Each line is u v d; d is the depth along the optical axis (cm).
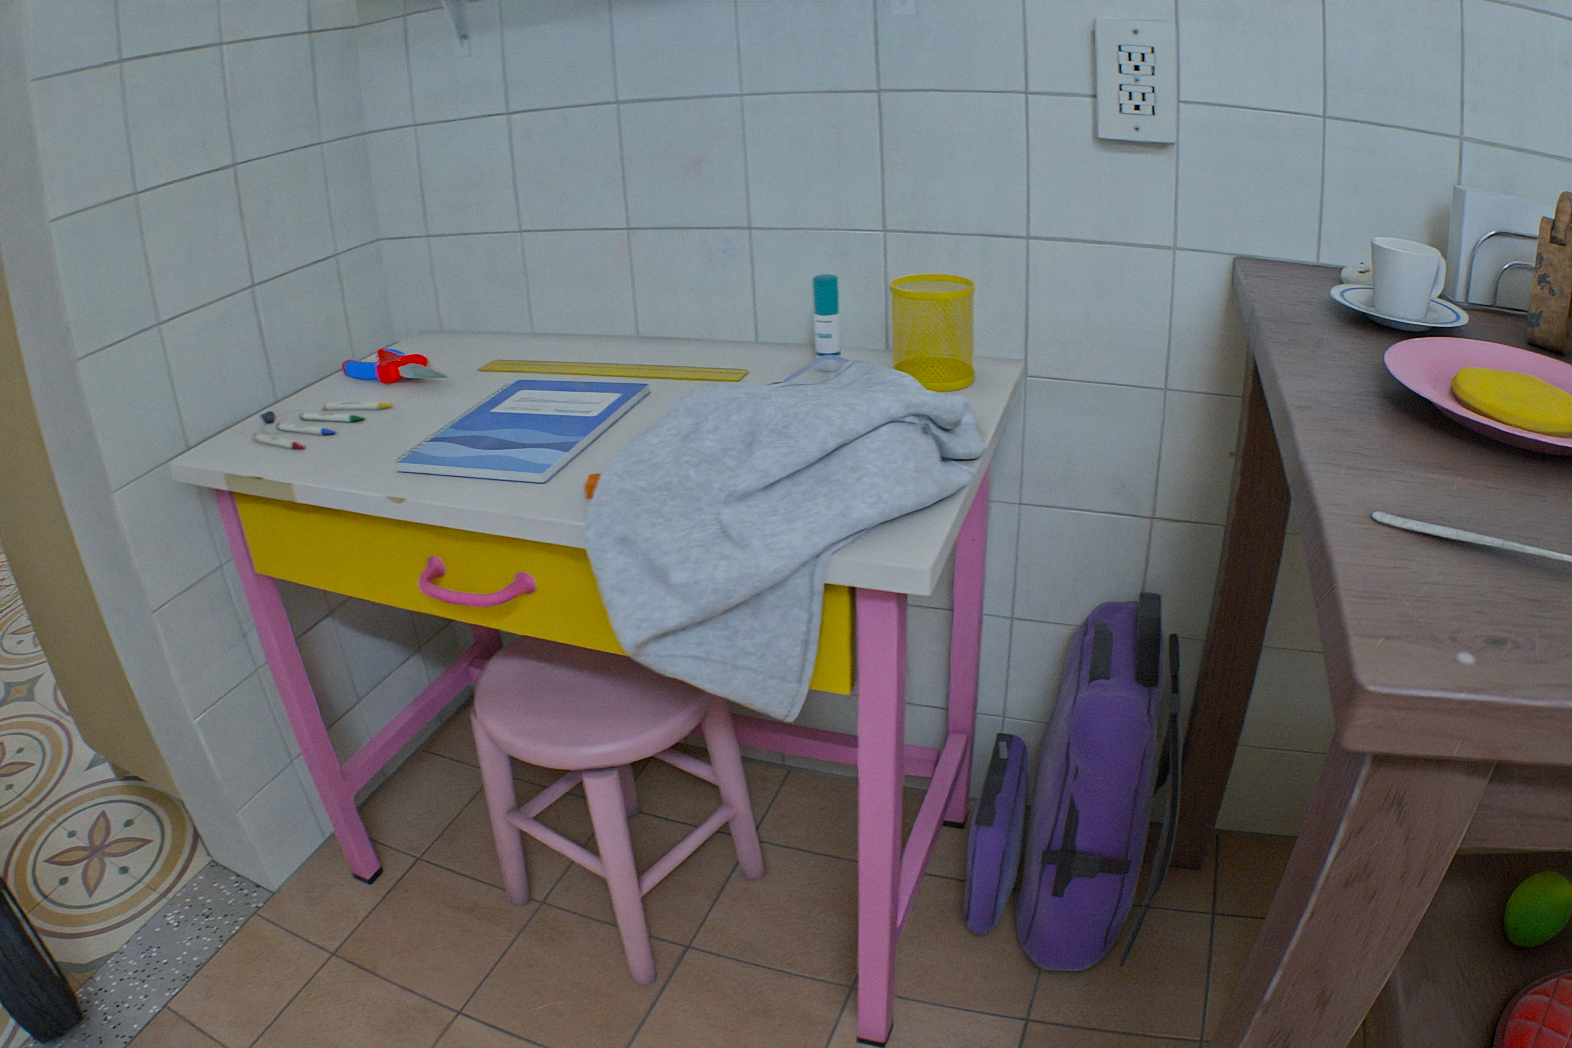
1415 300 65.2
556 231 116.2
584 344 116.3
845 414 71.1
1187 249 91.8
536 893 117.5
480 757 105.1
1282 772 111.3
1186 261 92.2
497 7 105.9
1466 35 70.9
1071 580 111.4
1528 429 45.5
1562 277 57.8
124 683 114.2
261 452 91.4
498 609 84.7
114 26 78.6
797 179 103.2
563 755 92.7
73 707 127.7
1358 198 82.6
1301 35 78.1
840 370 94.2
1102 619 99.2
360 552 88.7
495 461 82.6
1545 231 58.2
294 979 101.5
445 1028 97.0
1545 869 50.5
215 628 105.4
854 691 128.9
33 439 99.5
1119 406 101.1
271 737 114.9
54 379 86.5
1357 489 42.2
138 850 119.8
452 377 108.4
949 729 118.7
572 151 110.8
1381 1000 50.3
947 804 109.5
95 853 117.9
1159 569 106.9
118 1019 90.8
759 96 100.6
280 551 93.7
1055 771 91.4
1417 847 32.6
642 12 100.6
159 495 96.1
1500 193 70.4
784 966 105.8
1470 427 47.5
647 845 125.5
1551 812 31.6
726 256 109.9
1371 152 80.2
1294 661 105.0
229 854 115.9
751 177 104.9
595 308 118.6
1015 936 107.1
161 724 107.1
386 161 120.3
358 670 130.8
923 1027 96.3
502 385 104.3
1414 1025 42.8
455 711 152.9
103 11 76.6
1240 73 82.2
